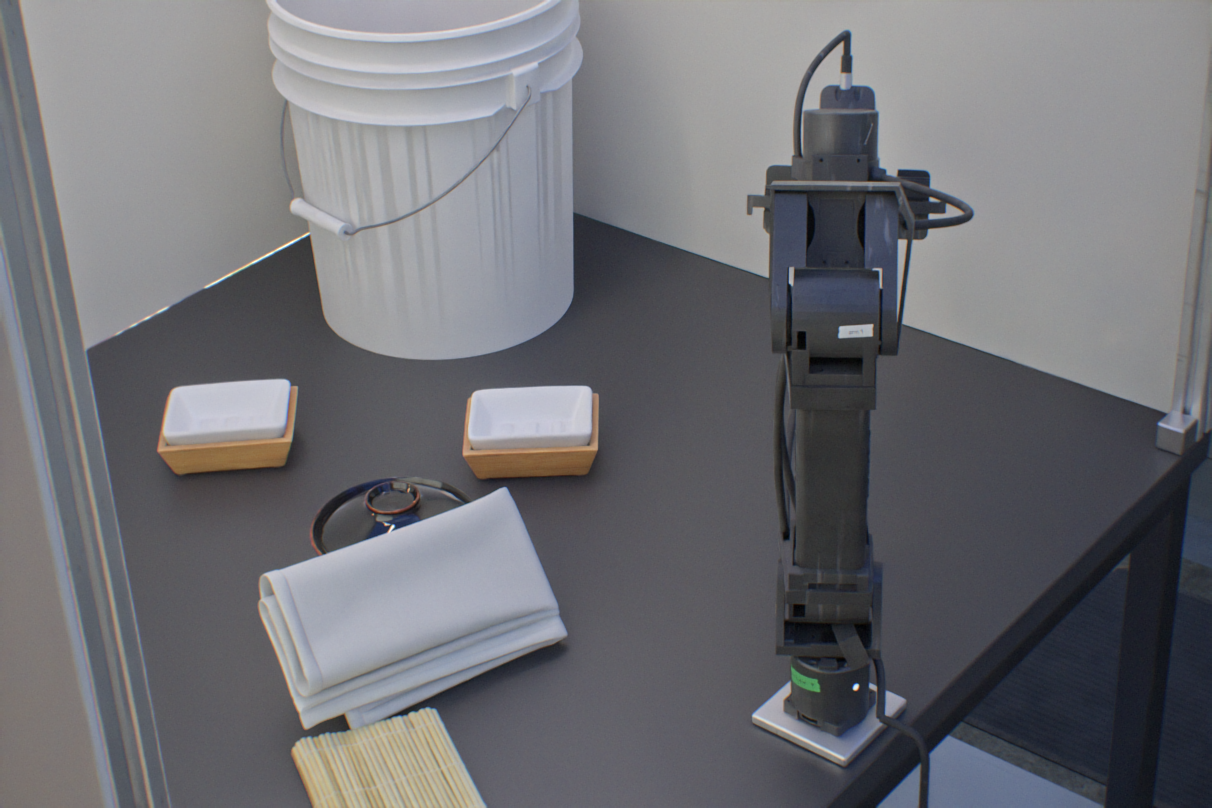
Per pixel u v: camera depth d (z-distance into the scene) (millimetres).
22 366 881
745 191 2285
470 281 2150
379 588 1708
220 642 1806
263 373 2182
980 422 2058
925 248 2163
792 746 1669
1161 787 2666
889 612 1810
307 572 1681
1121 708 2188
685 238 2371
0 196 847
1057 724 2774
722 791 1628
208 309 2301
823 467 1547
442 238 2118
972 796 2332
